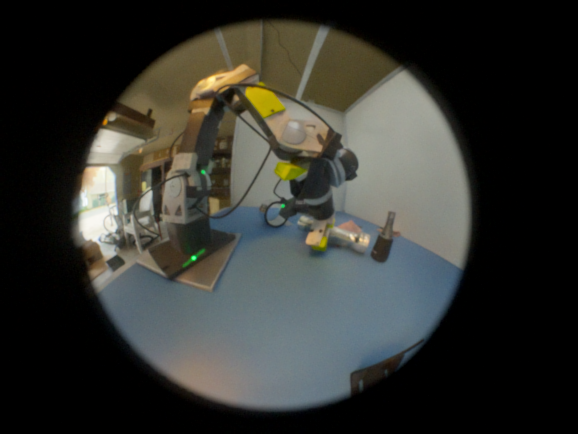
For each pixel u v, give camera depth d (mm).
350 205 728
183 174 136
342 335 64
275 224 401
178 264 130
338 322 81
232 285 138
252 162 719
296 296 127
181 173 146
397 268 143
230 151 2212
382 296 96
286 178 145
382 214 438
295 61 488
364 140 502
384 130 326
